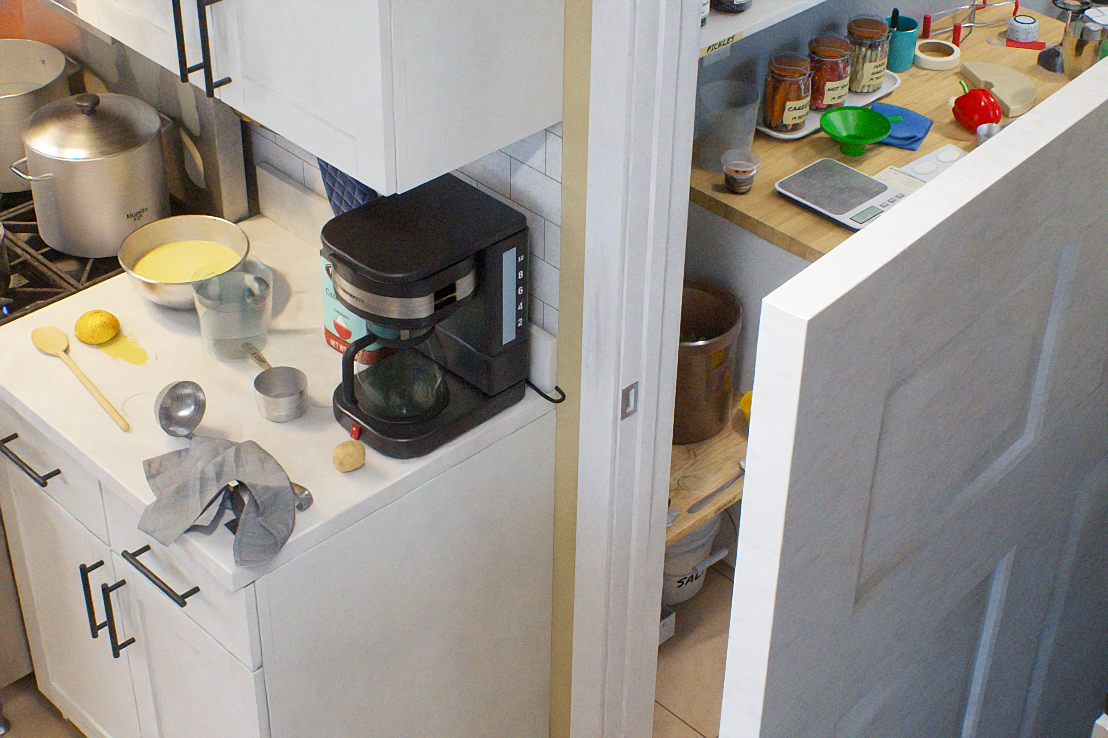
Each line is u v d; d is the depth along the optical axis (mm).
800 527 1262
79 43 3486
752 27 3195
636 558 3088
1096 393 1655
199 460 2793
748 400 3654
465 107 2534
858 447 1284
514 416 2929
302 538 2691
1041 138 1333
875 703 1546
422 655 3040
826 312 1157
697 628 3851
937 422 1391
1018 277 1390
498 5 2492
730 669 1345
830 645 1396
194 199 3406
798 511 1248
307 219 3290
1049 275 1461
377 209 2765
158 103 3358
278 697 2817
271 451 2839
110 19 2864
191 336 3082
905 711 1610
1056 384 1560
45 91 3375
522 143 2784
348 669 2912
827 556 1320
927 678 1621
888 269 1203
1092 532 1839
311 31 2488
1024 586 1724
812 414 1203
